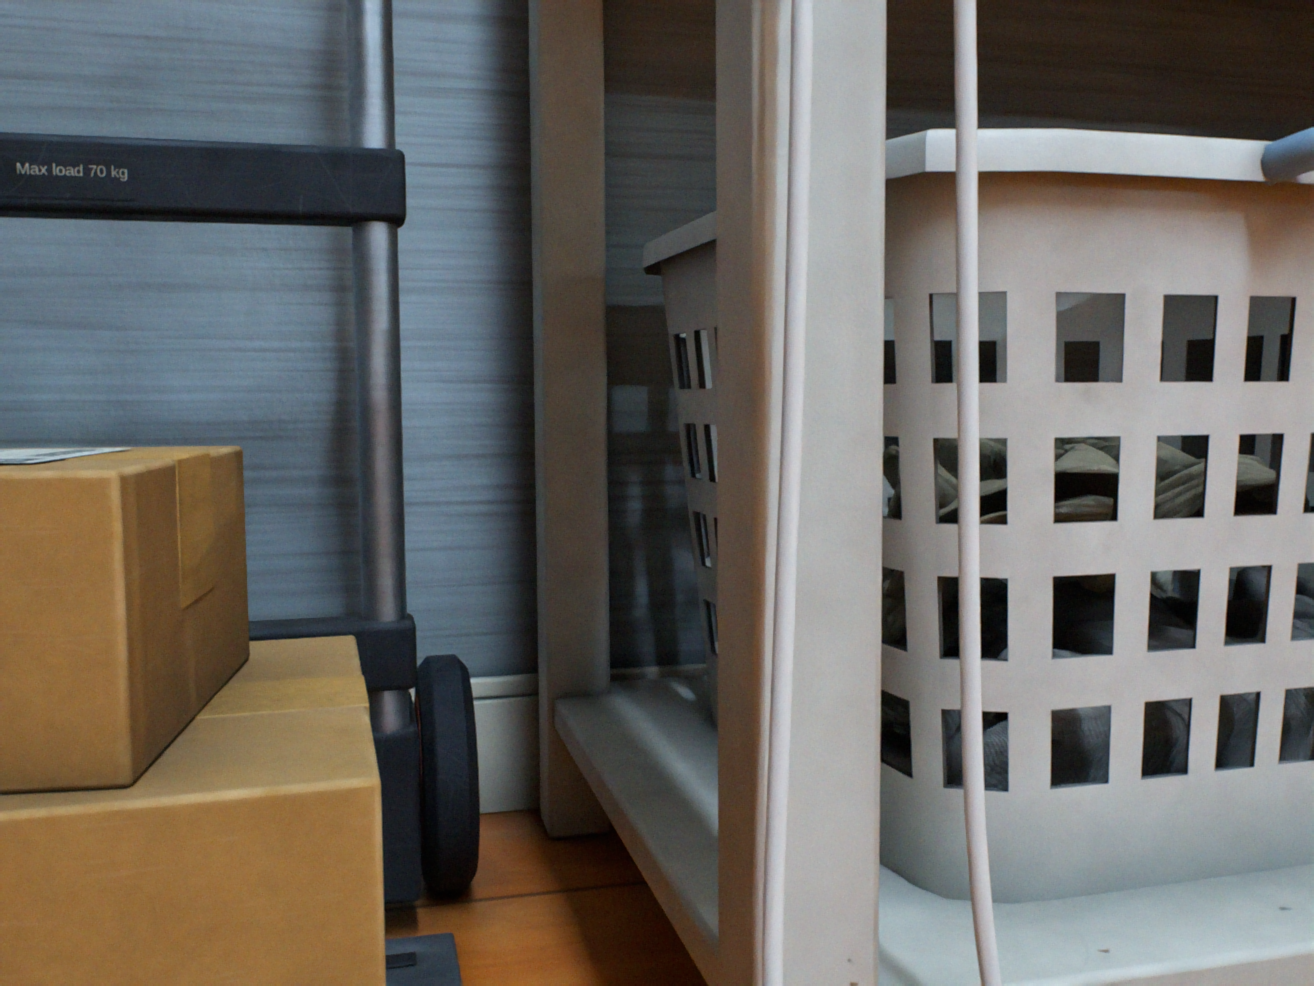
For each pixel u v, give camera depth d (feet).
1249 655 1.460
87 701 1.091
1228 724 1.579
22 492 1.069
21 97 2.312
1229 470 1.407
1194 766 1.465
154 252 2.391
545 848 2.398
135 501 1.131
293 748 1.229
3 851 1.043
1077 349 2.915
